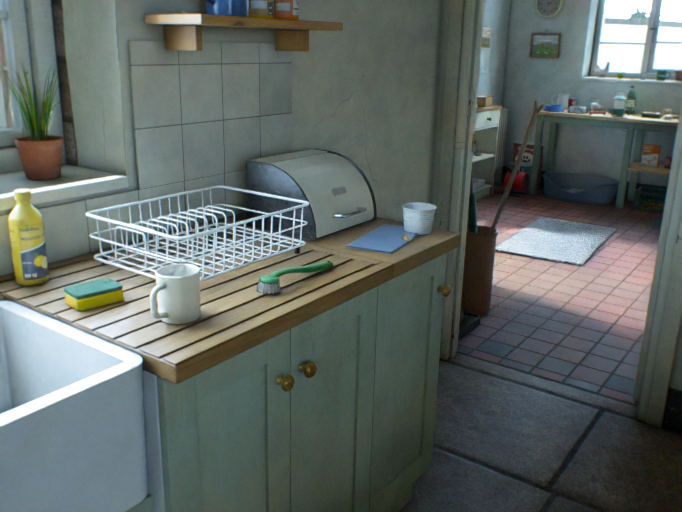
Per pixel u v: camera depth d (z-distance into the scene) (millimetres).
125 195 1700
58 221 1563
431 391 2030
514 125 7182
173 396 1161
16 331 1323
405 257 1670
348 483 1738
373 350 1696
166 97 1745
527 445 2530
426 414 2032
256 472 1409
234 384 1299
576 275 4425
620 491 2282
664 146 6386
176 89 1766
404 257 1670
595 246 5014
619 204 6285
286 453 1471
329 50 2264
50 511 1029
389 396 1832
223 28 1869
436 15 2791
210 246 1722
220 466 1311
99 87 1687
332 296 1433
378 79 2536
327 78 2288
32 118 1598
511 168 6906
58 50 1753
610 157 6690
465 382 2991
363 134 2525
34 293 1382
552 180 6885
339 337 1571
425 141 2913
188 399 1193
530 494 2255
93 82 1697
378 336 1703
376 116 2573
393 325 1774
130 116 1681
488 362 3189
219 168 1945
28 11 1693
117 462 1117
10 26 1674
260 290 1402
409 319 1841
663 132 6364
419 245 1772
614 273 4480
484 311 3700
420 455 2065
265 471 1434
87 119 1749
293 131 2197
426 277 1859
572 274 4443
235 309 1324
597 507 2203
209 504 1306
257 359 1328
